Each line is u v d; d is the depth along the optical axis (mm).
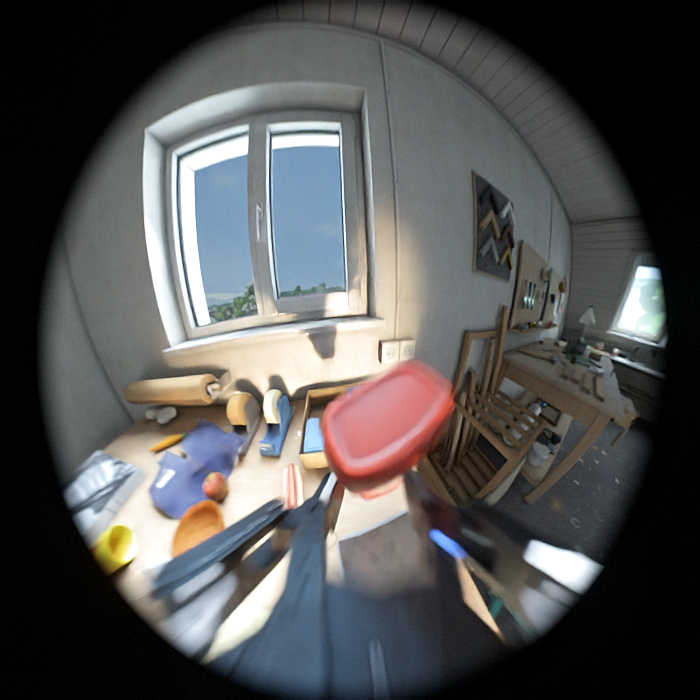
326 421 67
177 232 325
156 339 346
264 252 440
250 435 367
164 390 294
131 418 387
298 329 452
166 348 372
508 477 451
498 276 573
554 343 857
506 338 792
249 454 328
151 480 159
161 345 361
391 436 57
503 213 426
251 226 408
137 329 300
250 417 394
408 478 68
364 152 359
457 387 732
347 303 576
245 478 264
